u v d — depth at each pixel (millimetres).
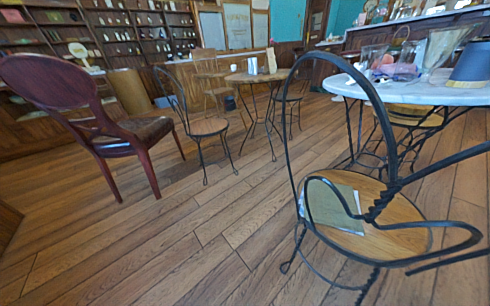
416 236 381
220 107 3203
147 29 3753
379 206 231
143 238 931
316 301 625
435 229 807
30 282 791
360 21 2583
